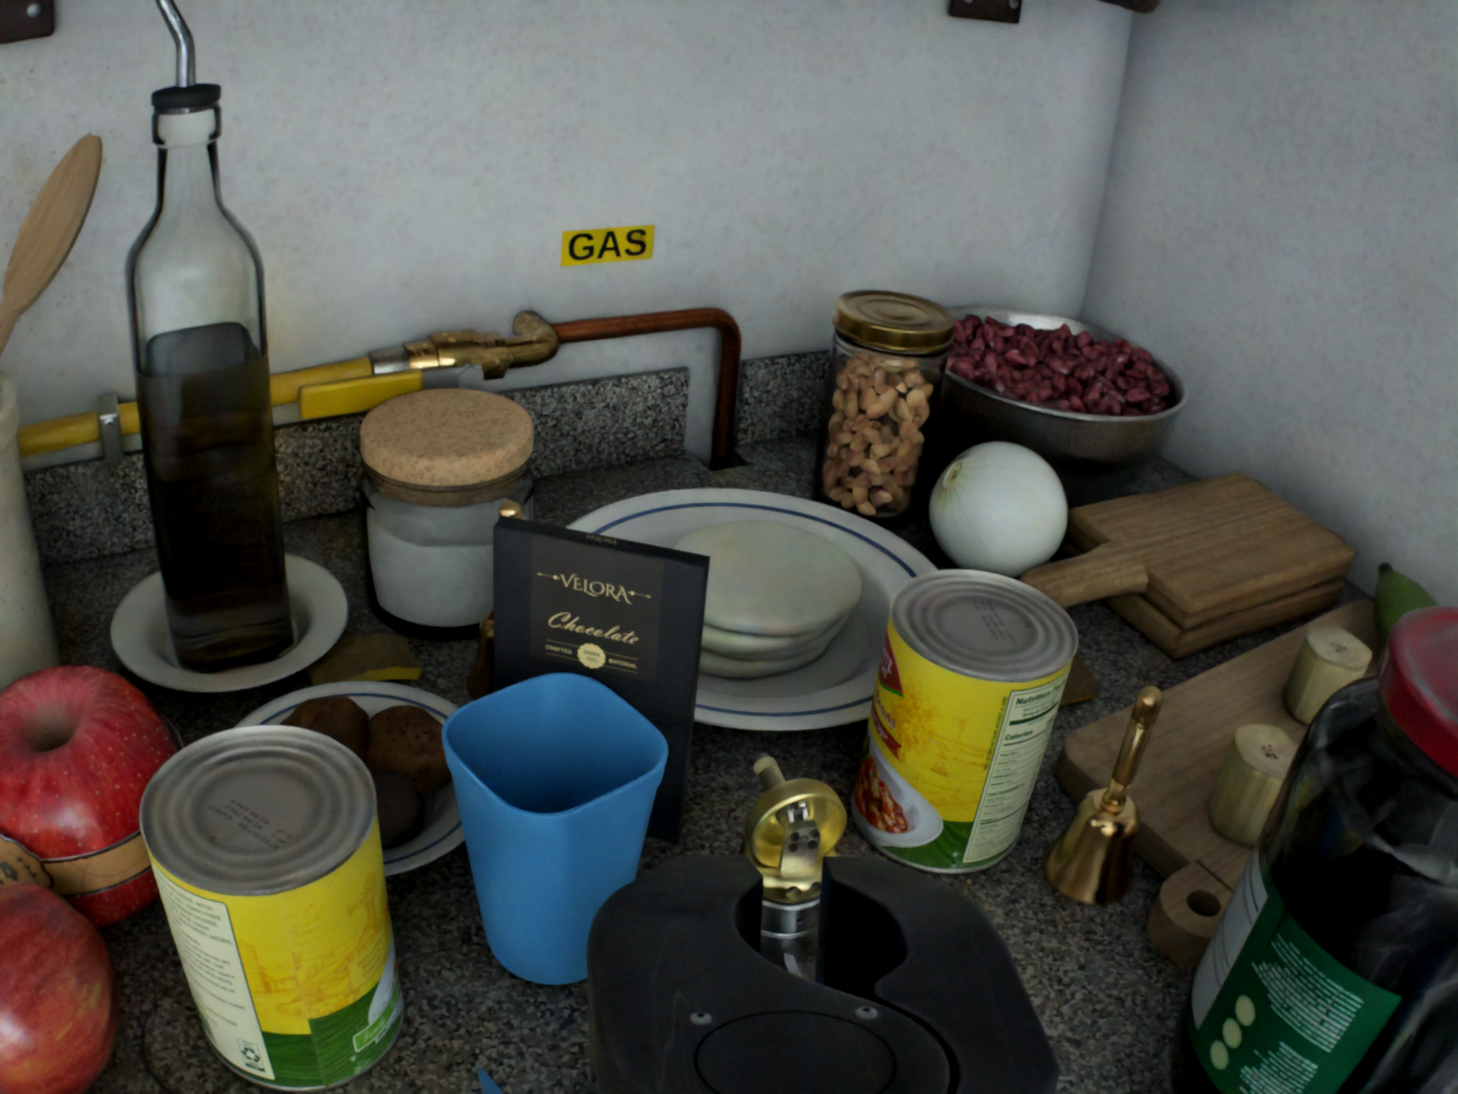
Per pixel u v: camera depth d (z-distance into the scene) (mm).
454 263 674
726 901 211
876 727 494
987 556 671
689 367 787
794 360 816
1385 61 635
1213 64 760
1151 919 472
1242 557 674
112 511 632
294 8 555
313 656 558
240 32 547
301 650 563
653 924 198
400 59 597
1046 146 837
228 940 331
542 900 393
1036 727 466
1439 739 276
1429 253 645
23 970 315
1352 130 673
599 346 748
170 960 412
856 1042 161
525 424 596
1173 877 477
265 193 598
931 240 830
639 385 767
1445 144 614
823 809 441
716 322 748
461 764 383
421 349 641
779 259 779
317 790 364
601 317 738
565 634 462
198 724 532
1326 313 728
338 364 629
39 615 482
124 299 586
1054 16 782
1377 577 729
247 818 349
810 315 813
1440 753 276
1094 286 917
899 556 677
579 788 446
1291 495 785
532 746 435
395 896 459
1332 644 570
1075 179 866
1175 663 648
